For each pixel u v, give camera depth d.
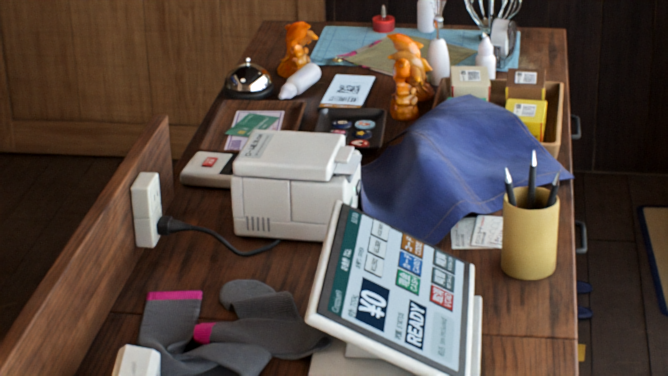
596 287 3.299
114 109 4.024
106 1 3.873
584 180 3.860
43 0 3.901
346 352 1.430
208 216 1.774
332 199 1.658
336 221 1.494
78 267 1.433
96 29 3.917
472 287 1.510
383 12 2.424
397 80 2.043
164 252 1.685
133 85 3.979
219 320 1.536
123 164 1.633
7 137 4.111
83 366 1.447
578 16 3.705
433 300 1.433
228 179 1.832
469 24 3.766
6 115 4.077
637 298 3.243
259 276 1.624
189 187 1.856
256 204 1.683
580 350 1.607
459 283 1.496
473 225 1.731
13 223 3.696
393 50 2.329
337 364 1.423
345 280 1.388
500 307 1.543
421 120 1.940
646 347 3.040
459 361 1.356
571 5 3.694
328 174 1.646
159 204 1.664
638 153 3.857
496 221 1.738
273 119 2.051
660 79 3.748
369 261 1.441
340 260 1.418
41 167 4.035
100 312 1.515
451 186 1.737
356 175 1.724
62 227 3.667
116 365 1.349
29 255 3.521
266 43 2.393
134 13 3.877
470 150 1.865
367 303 1.369
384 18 2.436
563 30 2.425
